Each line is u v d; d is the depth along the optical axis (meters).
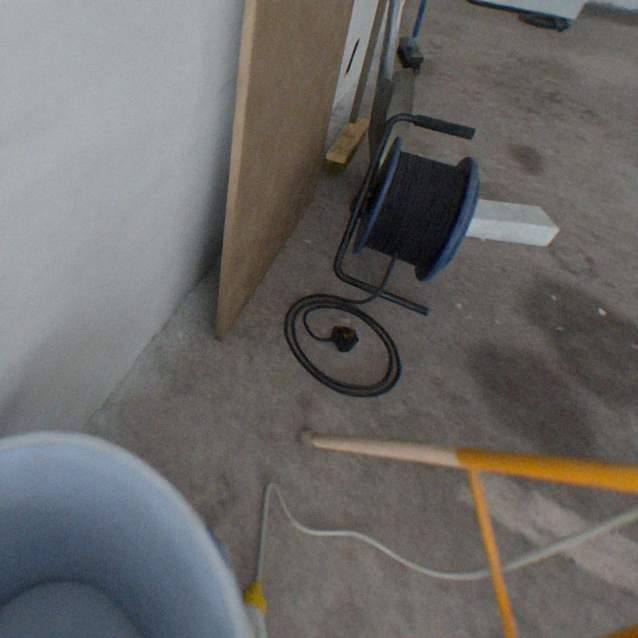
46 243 0.521
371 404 0.905
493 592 0.684
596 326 1.066
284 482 0.792
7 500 0.530
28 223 0.479
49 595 0.663
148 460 0.814
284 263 1.194
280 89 0.823
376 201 1.034
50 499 0.549
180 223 0.868
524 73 2.214
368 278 1.162
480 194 1.450
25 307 0.535
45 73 0.416
